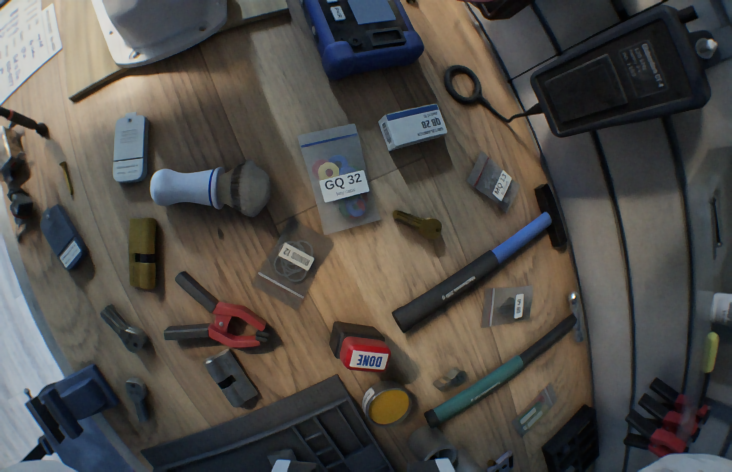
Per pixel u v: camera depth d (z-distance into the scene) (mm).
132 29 223
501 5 252
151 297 284
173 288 291
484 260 361
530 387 414
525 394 412
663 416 242
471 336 379
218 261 303
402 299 353
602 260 361
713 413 196
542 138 380
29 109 229
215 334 286
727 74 120
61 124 246
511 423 408
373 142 340
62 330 252
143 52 254
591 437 443
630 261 314
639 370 335
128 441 271
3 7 186
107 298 270
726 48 108
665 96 156
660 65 147
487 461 402
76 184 257
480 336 383
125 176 262
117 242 273
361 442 342
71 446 465
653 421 268
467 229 372
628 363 356
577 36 251
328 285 332
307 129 322
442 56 361
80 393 227
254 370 313
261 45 305
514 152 390
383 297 347
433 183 359
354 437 340
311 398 326
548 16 268
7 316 789
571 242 410
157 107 280
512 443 413
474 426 389
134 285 270
